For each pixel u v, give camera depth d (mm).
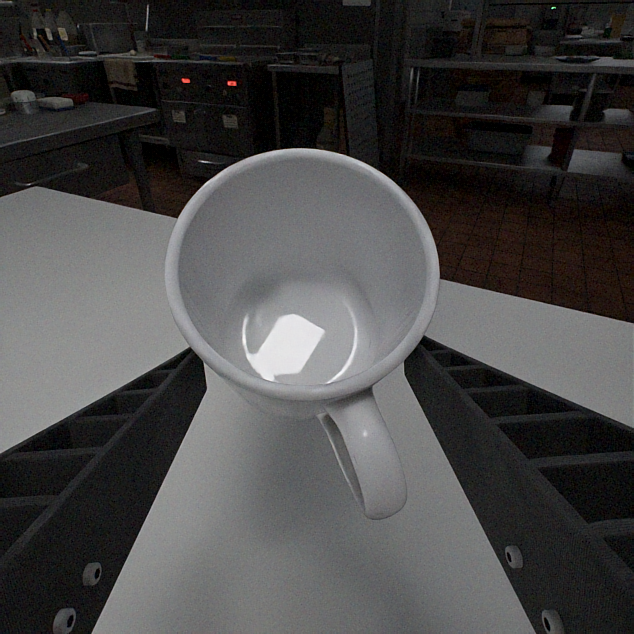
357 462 109
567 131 3246
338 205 153
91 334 417
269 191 146
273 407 135
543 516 55
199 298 143
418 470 289
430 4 5967
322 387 107
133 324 430
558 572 52
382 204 138
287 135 3296
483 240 2587
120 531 74
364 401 117
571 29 5644
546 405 82
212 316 166
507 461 64
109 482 72
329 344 192
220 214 139
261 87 3049
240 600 226
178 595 228
